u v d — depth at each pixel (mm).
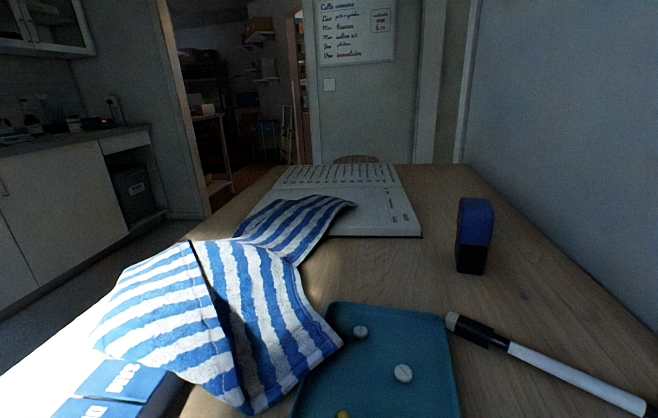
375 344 250
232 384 203
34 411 216
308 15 1900
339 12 1860
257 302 291
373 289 322
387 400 205
